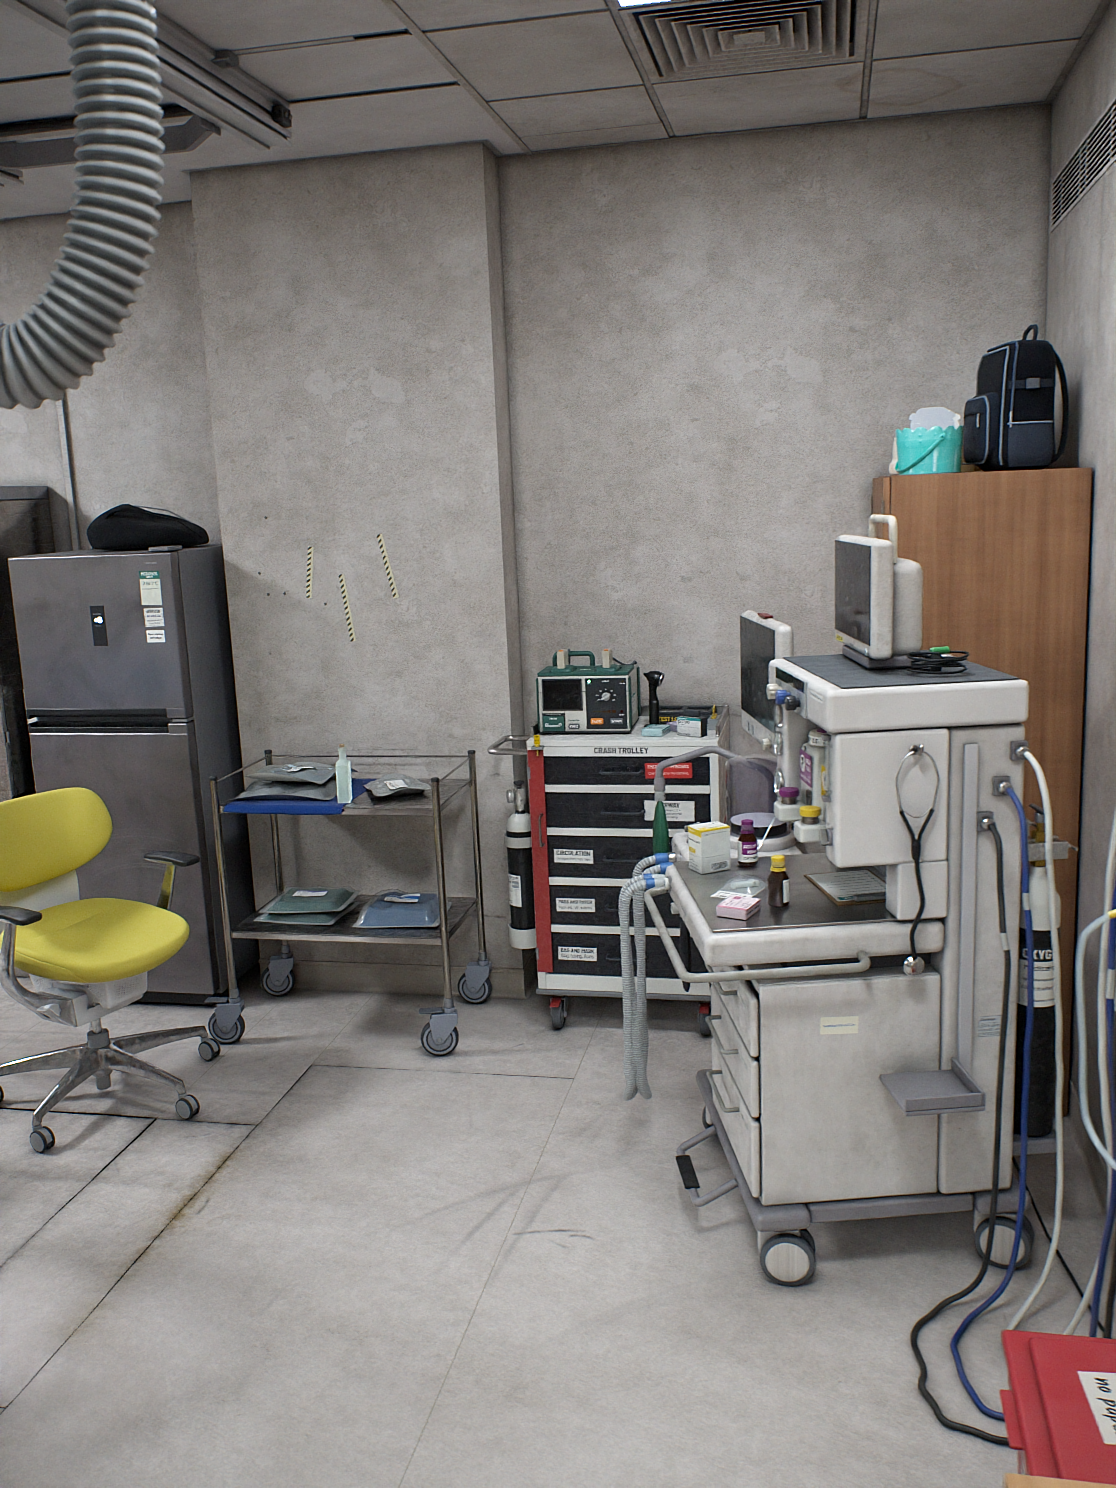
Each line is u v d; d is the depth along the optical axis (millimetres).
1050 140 3929
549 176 4253
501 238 4321
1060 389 3766
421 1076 4042
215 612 4630
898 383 4157
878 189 4056
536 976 4810
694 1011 4454
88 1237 3223
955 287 4066
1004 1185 2900
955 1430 2449
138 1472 2429
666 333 4275
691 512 4374
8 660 4814
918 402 4156
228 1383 2666
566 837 4199
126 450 4966
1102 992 2316
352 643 4506
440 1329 2811
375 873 4663
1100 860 3211
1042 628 3370
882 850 2713
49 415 5003
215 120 3327
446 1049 4172
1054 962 2634
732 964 2740
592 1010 4499
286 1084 4026
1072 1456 1753
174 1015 4609
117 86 1031
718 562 4388
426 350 4250
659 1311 2841
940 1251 3017
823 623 4356
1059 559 3328
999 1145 2768
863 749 2667
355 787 4373
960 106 3915
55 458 5033
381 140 4018
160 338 4848
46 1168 3571
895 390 4163
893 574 2832
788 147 4086
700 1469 2379
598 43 3229
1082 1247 3008
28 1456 2482
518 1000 4615
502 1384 2629
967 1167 2884
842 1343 2710
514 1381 2636
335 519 4430
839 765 2672
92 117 1033
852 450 4227
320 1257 3097
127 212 1055
